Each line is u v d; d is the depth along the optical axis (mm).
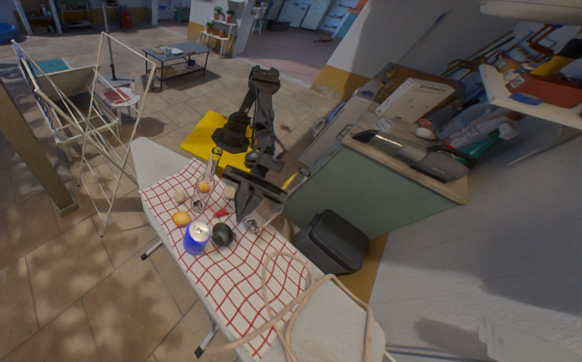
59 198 1310
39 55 3747
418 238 842
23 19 4368
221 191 710
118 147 2016
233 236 540
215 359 956
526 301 443
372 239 1112
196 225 492
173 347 976
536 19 924
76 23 5121
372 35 2637
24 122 873
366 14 2608
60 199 1322
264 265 530
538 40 980
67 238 1322
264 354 410
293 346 423
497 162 807
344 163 1080
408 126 1174
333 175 1150
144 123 2359
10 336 963
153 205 648
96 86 2976
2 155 1823
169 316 1062
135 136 2166
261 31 7001
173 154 837
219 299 473
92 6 5094
